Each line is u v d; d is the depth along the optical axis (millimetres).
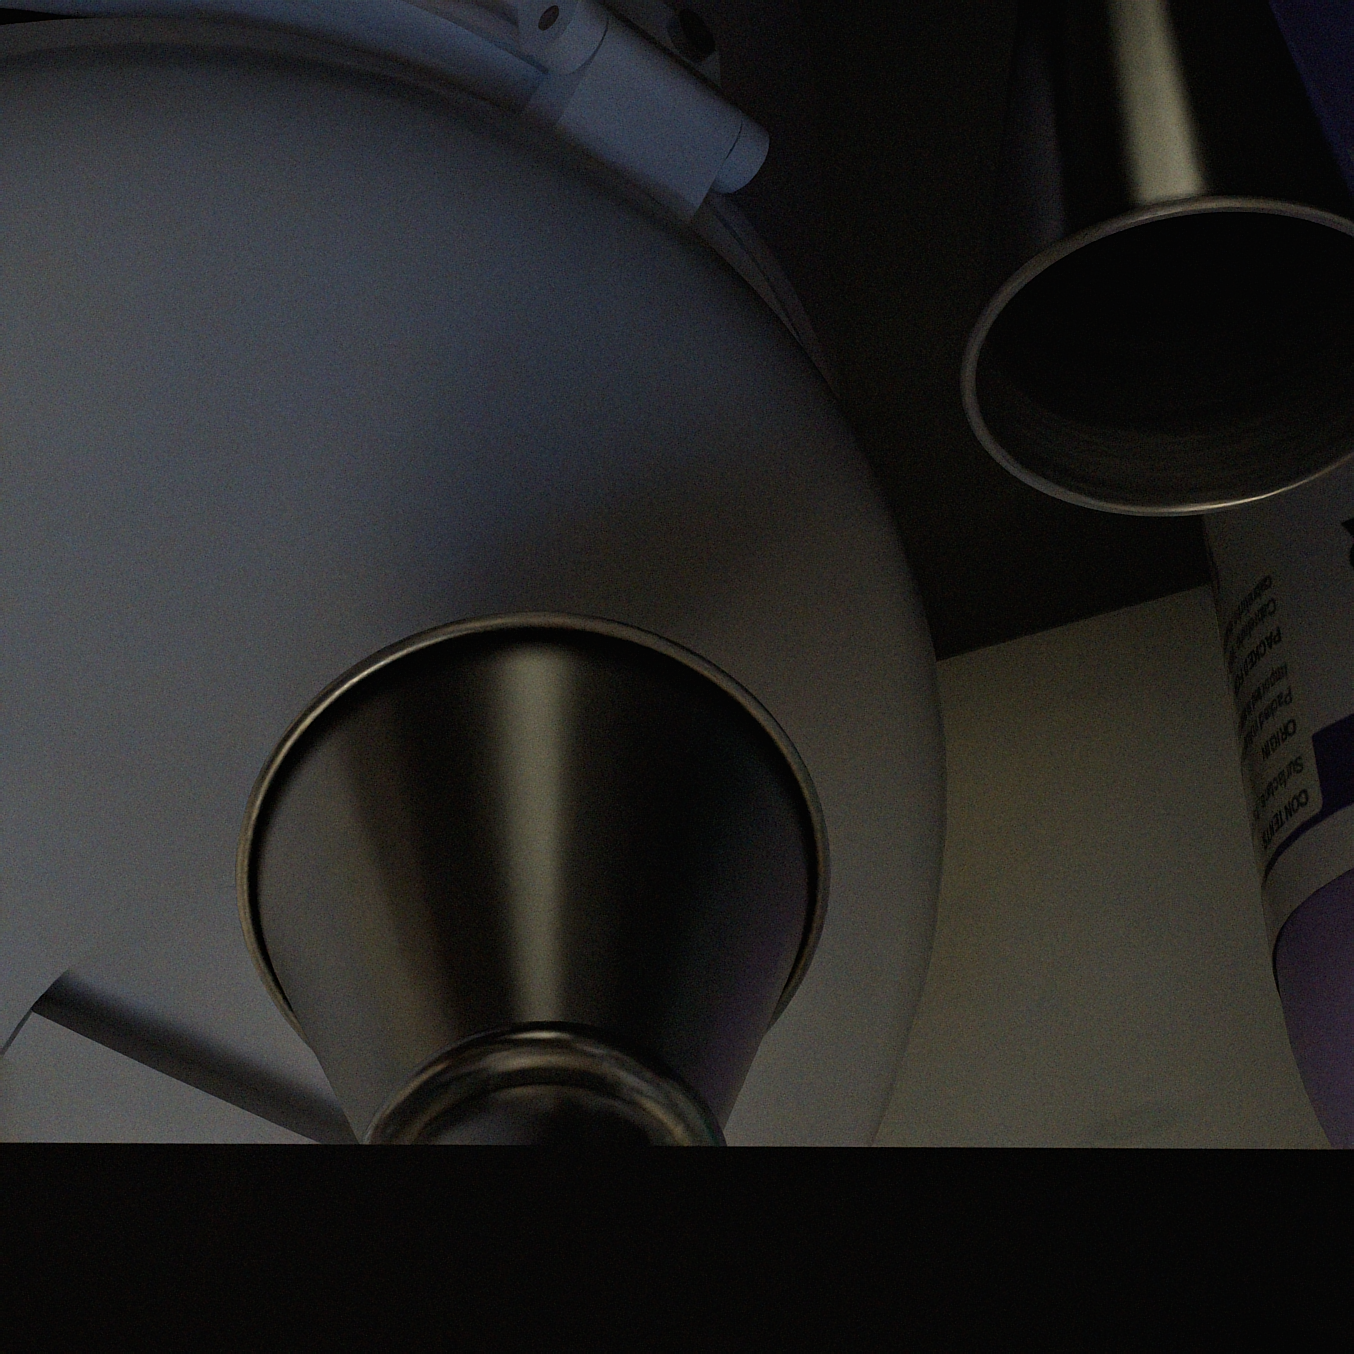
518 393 332
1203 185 339
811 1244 120
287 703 322
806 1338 113
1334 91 433
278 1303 115
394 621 327
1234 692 407
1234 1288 117
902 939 385
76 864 316
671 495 344
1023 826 569
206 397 315
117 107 314
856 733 368
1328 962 375
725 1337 113
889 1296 116
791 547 356
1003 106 487
